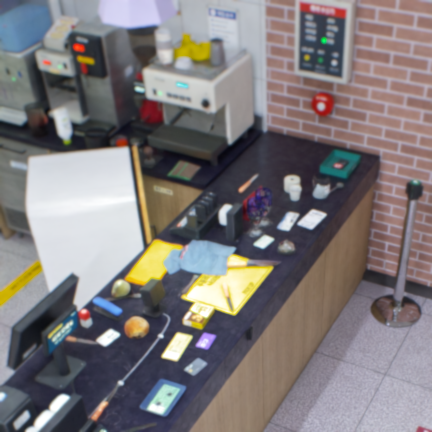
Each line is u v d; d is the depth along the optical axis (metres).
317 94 3.974
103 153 3.712
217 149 3.944
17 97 4.382
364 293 4.638
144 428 2.677
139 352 2.965
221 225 3.607
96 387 2.827
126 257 3.641
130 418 2.712
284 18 3.811
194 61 3.864
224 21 3.969
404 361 4.197
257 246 3.479
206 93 3.723
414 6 3.481
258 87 4.148
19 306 4.575
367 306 4.547
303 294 3.667
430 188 4.079
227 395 3.151
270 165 4.017
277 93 4.119
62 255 3.557
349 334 4.365
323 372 4.139
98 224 3.477
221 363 2.923
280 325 3.496
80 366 2.900
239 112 4.023
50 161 3.659
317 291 3.868
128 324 3.008
